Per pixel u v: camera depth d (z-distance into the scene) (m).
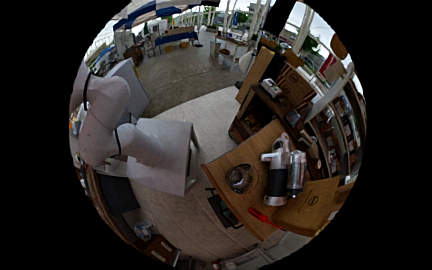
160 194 0.710
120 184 0.467
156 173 0.337
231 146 1.095
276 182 0.221
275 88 0.436
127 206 0.334
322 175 0.245
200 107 1.311
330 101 0.195
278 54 0.634
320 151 0.336
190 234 0.479
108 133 0.102
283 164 0.230
